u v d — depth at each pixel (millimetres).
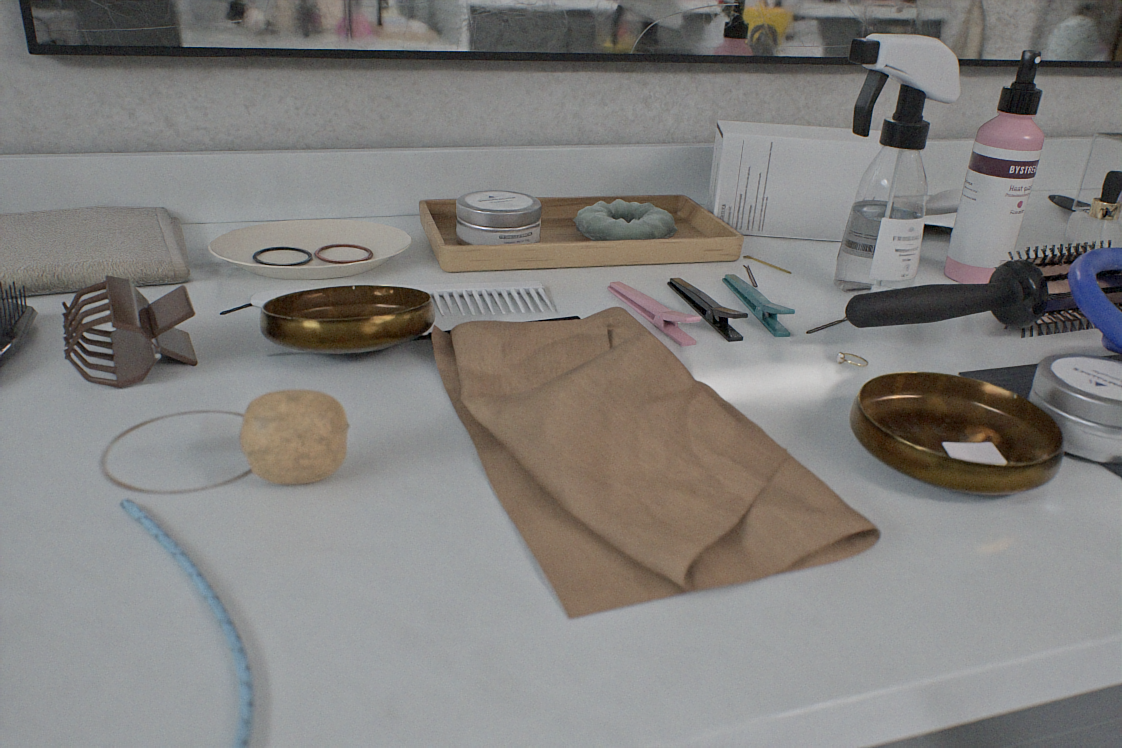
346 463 472
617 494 430
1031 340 672
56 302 637
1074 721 450
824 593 399
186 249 748
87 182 767
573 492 431
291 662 346
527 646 360
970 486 457
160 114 777
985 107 1037
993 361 634
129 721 317
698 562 400
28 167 748
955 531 447
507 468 472
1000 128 726
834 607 391
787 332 652
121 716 318
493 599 384
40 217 734
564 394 456
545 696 337
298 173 817
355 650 353
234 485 449
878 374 604
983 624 386
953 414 545
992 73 1021
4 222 721
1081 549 439
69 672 335
